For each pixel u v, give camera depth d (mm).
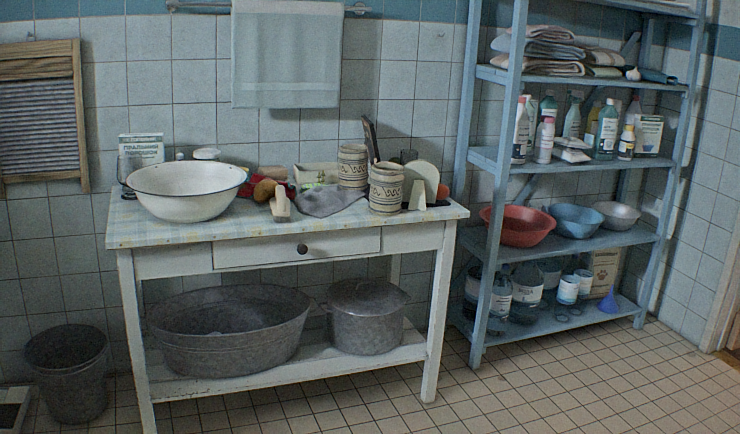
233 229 1626
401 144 2295
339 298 2074
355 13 2040
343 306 2036
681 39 2534
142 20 1792
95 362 1817
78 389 1809
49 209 1881
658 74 2269
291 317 2124
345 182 1992
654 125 2411
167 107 1921
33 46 1658
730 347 2538
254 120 2050
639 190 2888
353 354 2069
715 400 2177
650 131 2415
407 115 2261
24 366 2025
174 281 2144
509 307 2372
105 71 1803
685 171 2607
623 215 2696
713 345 2517
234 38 1839
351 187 1990
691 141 2555
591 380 2328
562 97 2504
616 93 2613
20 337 1984
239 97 1915
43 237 1903
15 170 1774
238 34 1840
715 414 2089
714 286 2479
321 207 1819
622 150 2361
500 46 2129
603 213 2550
